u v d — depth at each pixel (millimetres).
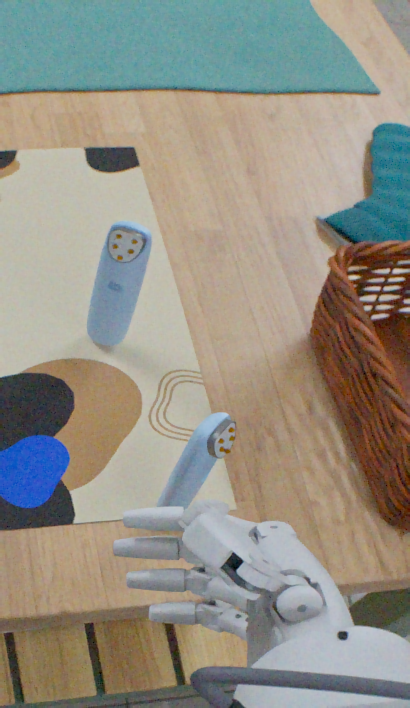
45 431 791
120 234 677
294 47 1017
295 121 966
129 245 683
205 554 420
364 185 938
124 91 958
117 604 745
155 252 872
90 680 1414
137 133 934
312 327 835
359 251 756
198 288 862
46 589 743
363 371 745
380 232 888
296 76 992
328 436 818
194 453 635
